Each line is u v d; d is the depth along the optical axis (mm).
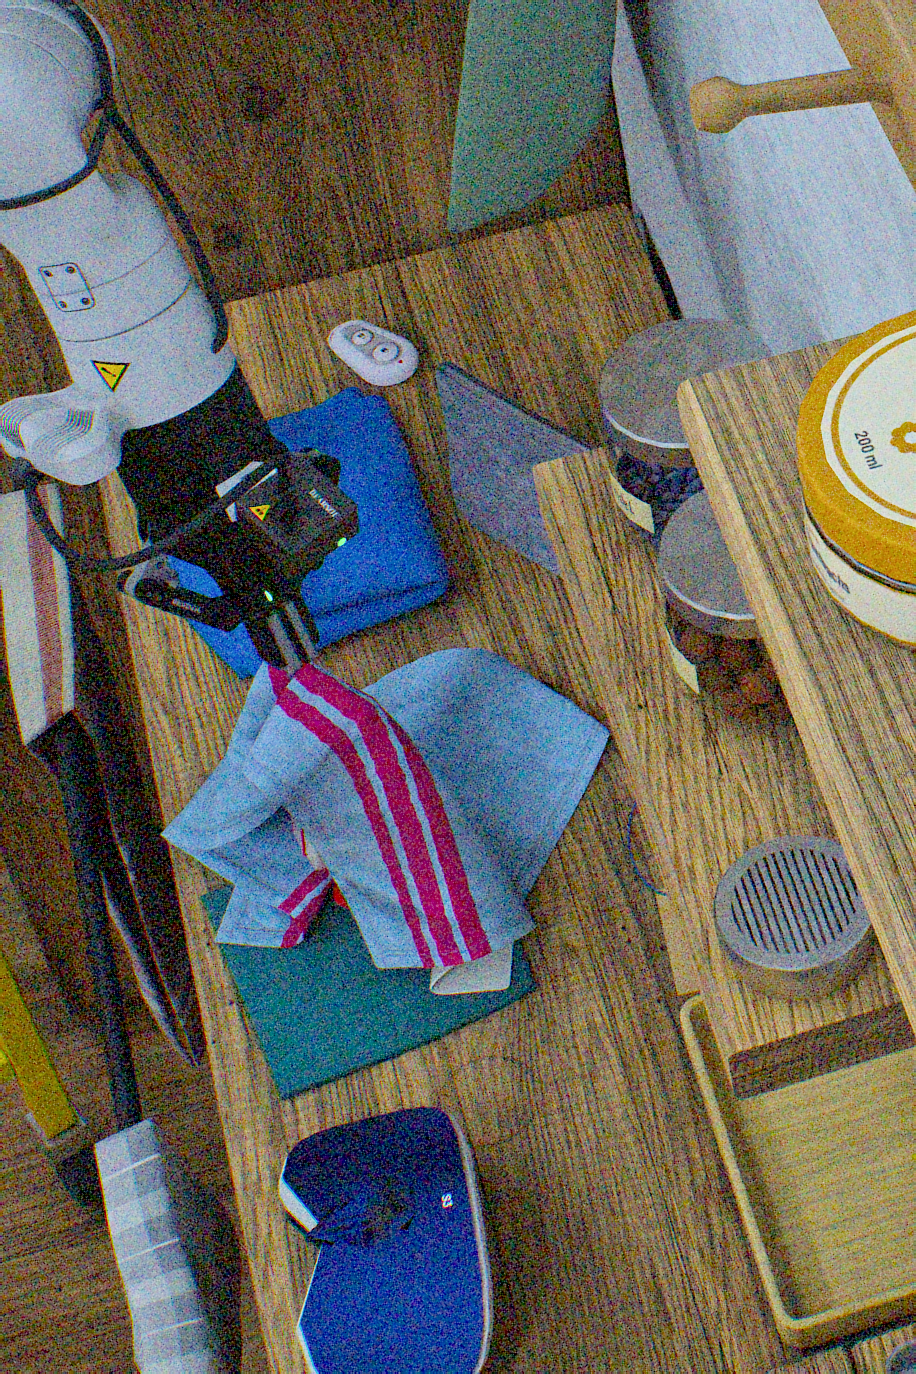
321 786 1645
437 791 1655
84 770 2062
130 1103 1697
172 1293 1604
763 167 1591
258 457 1582
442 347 2050
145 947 2162
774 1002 1337
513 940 1667
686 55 1751
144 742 2396
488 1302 1507
